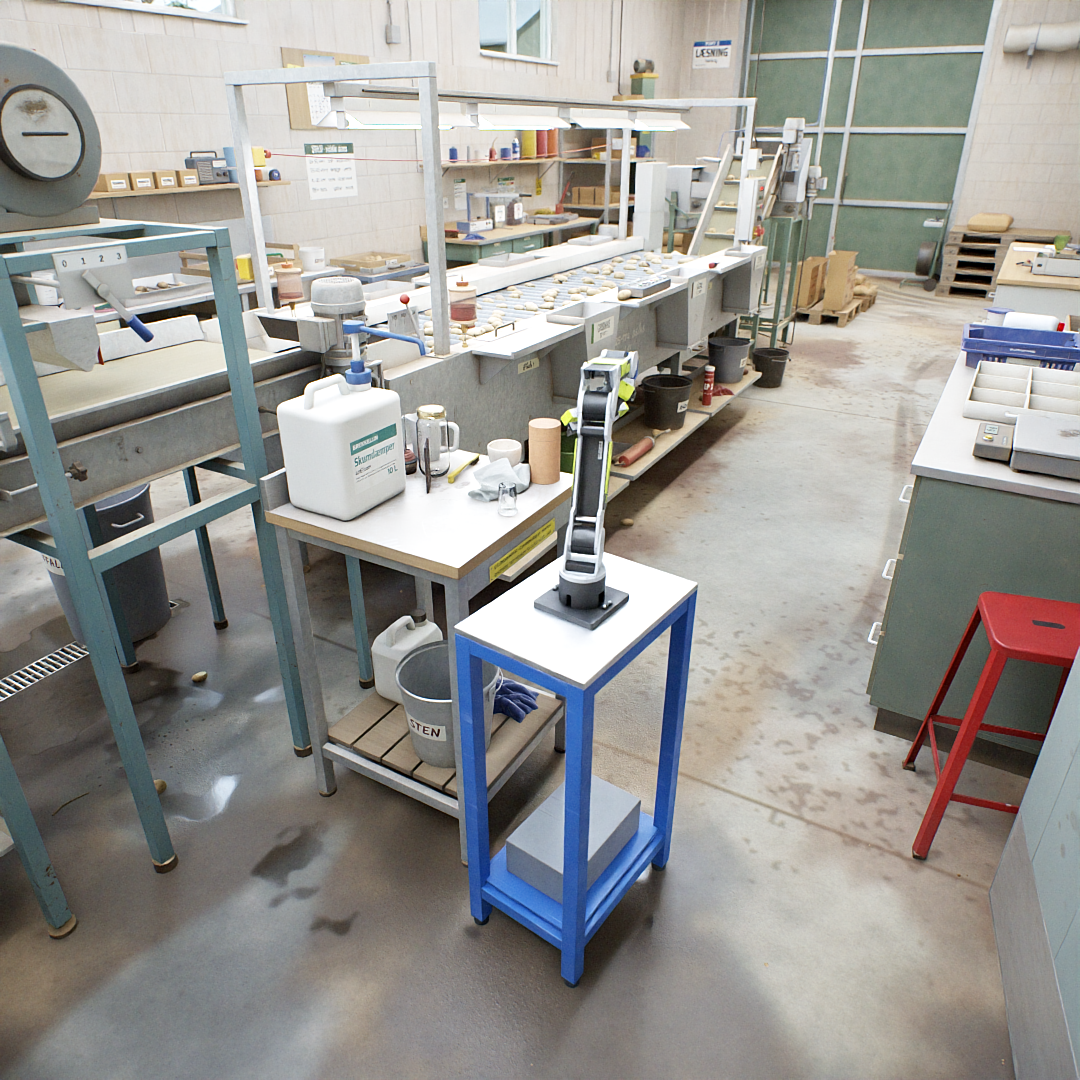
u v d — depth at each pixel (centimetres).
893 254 1043.8
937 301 903.8
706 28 1024.7
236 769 240.0
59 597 290.7
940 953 186.0
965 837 216.7
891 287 984.5
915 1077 161.3
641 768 240.6
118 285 159.8
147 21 441.6
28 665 286.8
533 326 304.6
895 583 235.4
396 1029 170.3
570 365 318.5
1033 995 158.1
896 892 201.1
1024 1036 159.0
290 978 180.6
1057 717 171.5
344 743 221.7
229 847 213.8
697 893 201.0
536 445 199.8
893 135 991.9
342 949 187.1
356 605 260.5
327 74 242.9
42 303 415.1
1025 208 932.7
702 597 328.8
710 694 272.2
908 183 1004.1
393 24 600.0
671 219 673.4
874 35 961.2
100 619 173.7
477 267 436.5
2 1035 168.7
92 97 425.9
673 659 177.4
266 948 187.3
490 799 209.0
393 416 188.1
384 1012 173.6
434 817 223.4
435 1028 170.5
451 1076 161.8
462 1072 162.5
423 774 210.3
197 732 254.8
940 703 227.3
